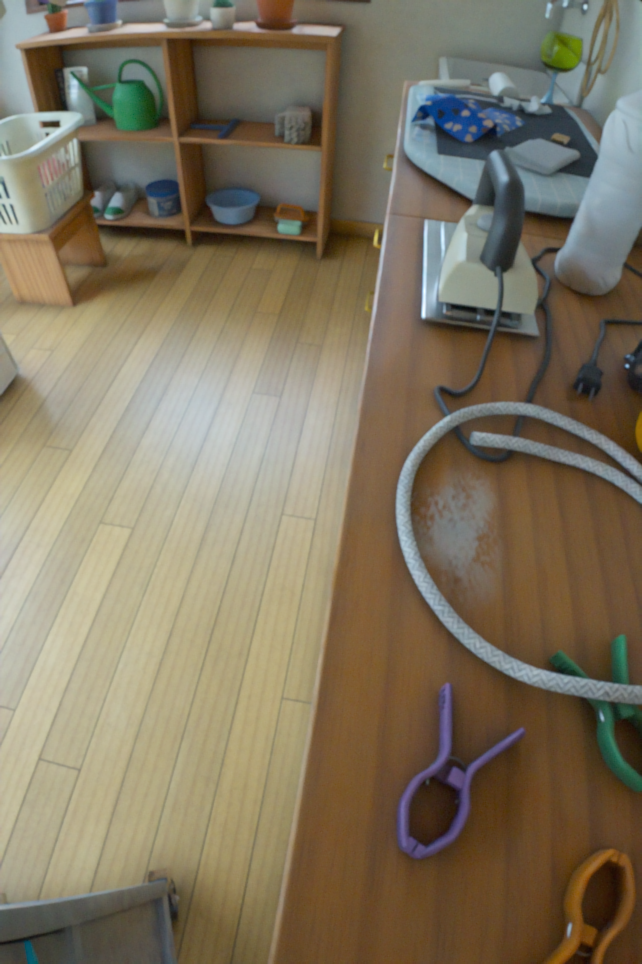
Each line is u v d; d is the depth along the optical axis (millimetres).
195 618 1127
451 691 307
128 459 1397
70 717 987
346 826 274
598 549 390
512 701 319
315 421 1509
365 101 1785
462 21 1516
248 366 1650
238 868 844
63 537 1240
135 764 942
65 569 1188
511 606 359
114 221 2070
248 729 991
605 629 350
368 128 1862
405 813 266
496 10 1464
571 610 358
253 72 1757
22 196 1466
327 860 263
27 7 1585
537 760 297
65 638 1087
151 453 1413
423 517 404
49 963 357
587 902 248
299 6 1558
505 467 438
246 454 1422
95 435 1448
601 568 380
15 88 1871
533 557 384
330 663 331
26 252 1666
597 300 611
